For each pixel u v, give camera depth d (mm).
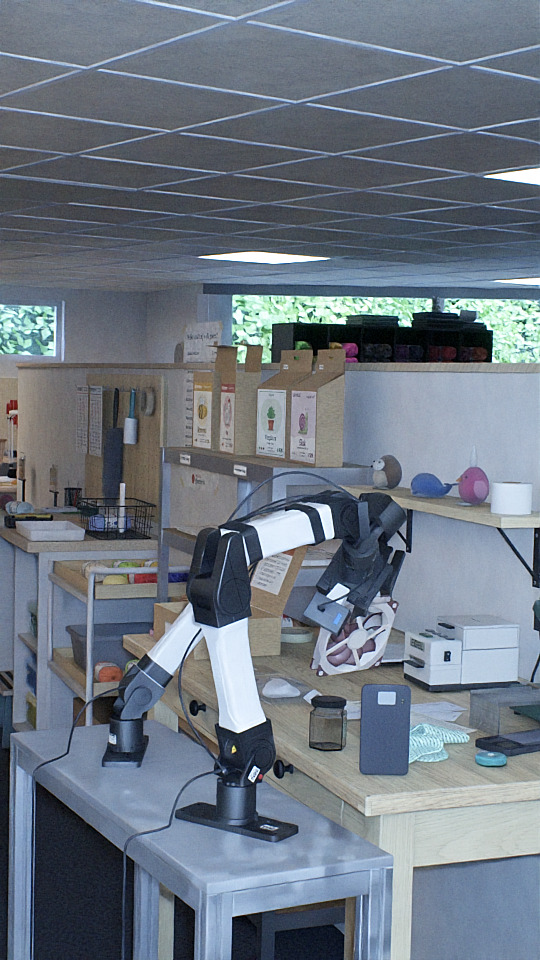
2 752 5793
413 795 2211
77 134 4431
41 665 5361
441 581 3442
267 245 8020
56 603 5365
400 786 2239
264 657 3242
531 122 4007
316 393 3717
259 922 3745
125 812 2315
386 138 4367
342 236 7410
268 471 3679
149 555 5479
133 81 3606
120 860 4543
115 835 2313
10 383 12271
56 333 12755
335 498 2328
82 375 6812
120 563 5090
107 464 6003
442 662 2915
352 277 10348
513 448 3130
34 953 3801
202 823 2259
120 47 3234
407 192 5611
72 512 6419
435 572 3470
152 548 5482
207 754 2681
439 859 2307
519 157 4672
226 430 4263
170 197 5952
